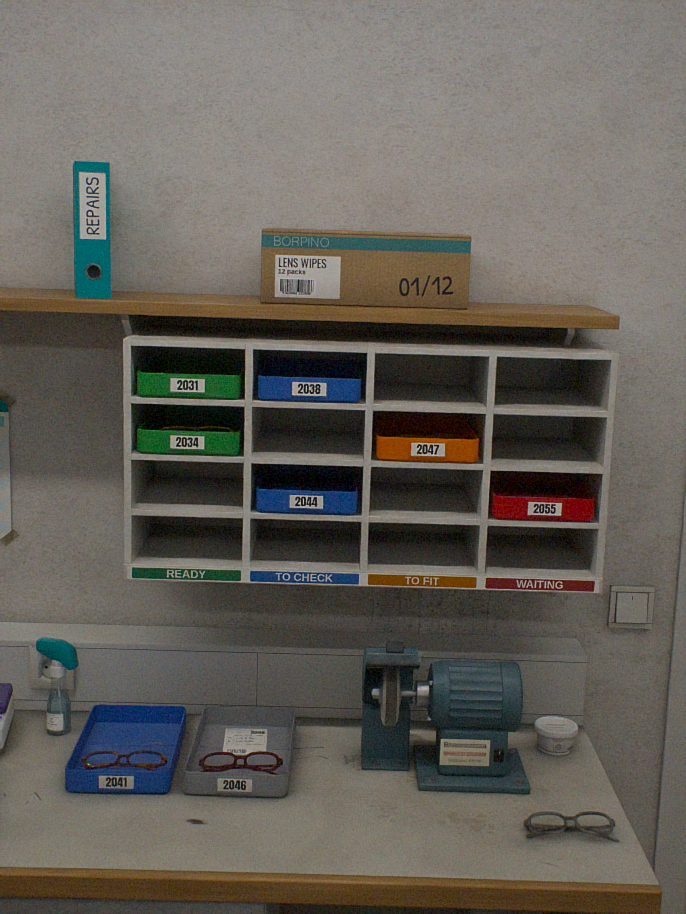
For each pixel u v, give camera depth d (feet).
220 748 6.791
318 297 6.486
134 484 6.524
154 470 7.245
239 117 6.923
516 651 7.250
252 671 7.228
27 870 5.537
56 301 6.360
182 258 7.078
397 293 6.482
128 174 6.985
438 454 6.373
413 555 6.837
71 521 7.386
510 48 6.851
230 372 7.142
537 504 6.426
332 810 6.168
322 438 6.997
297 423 7.229
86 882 5.517
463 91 6.896
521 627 7.520
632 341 7.173
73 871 5.538
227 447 6.372
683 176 6.989
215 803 6.204
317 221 7.037
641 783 7.722
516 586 6.513
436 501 6.843
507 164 6.975
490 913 7.898
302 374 7.145
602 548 6.487
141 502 6.605
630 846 5.915
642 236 7.055
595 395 6.645
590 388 6.780
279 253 6.441
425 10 6.812
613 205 7.020
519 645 7.354
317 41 6.843
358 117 6.923
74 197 6.481
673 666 7.528
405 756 6.736
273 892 5.528
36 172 6.983
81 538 7.407
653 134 6.943
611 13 6.816
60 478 7.334
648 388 7.228
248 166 6.976
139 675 7.233
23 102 6.908
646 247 7.067
